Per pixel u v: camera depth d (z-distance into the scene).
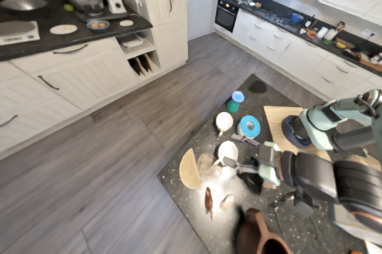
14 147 0.975
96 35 0.917
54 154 1.035
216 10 2.740
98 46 0.975
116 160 1.093
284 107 0.812
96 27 0.933
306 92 2.322
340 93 1.992
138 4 1.180
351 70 1.759
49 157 1.016
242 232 0.370
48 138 1.095
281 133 0.678
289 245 0.417
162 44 1.450
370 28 1.837
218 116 0.635
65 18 0.974
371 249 0.446
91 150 1.102
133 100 1.497
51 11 0.995
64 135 1.133
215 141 0.591
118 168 1.061
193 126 1.440
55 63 0.840
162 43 1.442
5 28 0.740
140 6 1.174
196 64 2.189
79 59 0.930
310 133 0.541
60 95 0.973
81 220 0.845
